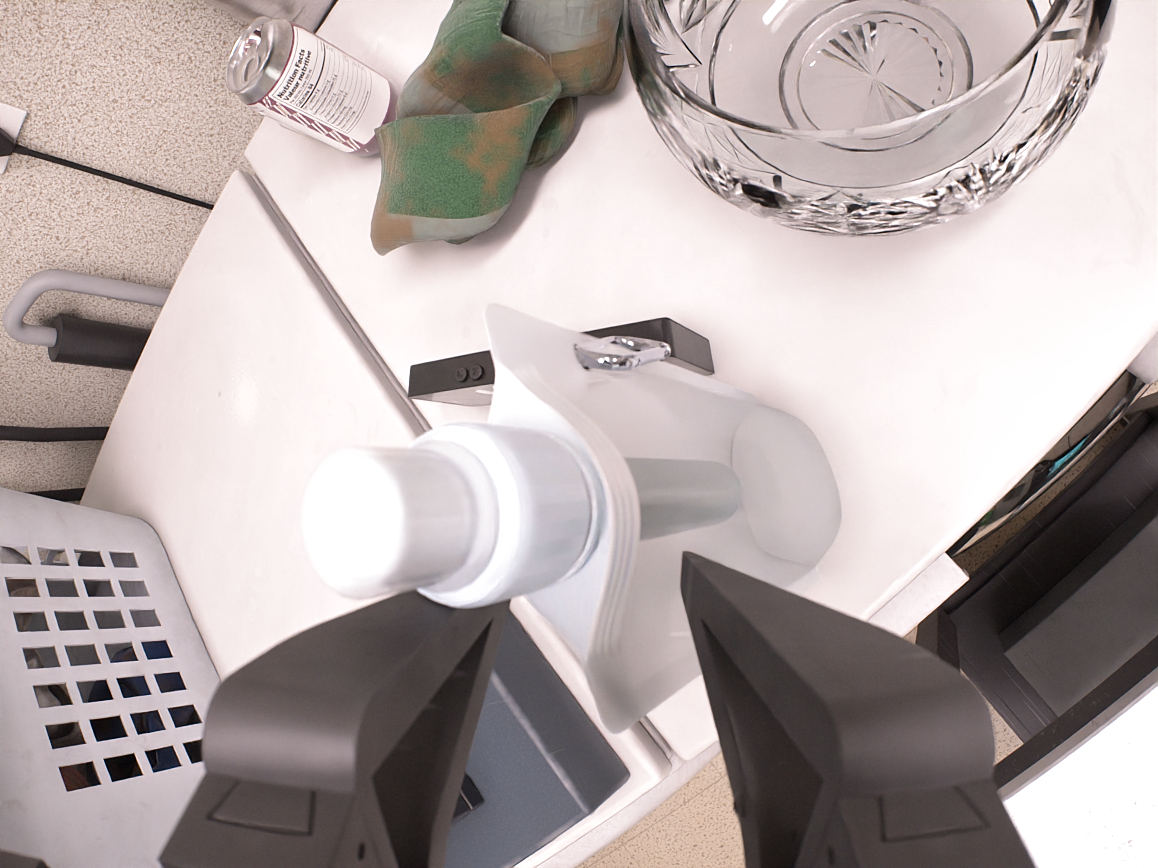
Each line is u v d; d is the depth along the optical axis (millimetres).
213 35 562
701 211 343
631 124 369
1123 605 656
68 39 475
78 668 444
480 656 119
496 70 335
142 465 655
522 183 407
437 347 434
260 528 528
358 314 478
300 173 533
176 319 632
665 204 355
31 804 341
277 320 533
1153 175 230
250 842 59
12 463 742
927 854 56
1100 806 243
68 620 690
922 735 64
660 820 1277
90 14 472
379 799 95
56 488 822
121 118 561
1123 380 396
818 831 68
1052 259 254
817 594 301
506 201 363
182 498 602
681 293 347
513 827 322
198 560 581
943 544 274
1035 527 808
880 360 293
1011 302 263
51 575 483
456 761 103
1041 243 256
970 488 269
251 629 530
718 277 337
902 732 64
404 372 449
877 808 62
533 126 343
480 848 332
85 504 743
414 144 352
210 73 589
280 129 558
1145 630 639
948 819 59
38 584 466
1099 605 672
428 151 352
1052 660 695
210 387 584
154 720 480
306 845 59
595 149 380
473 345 418
